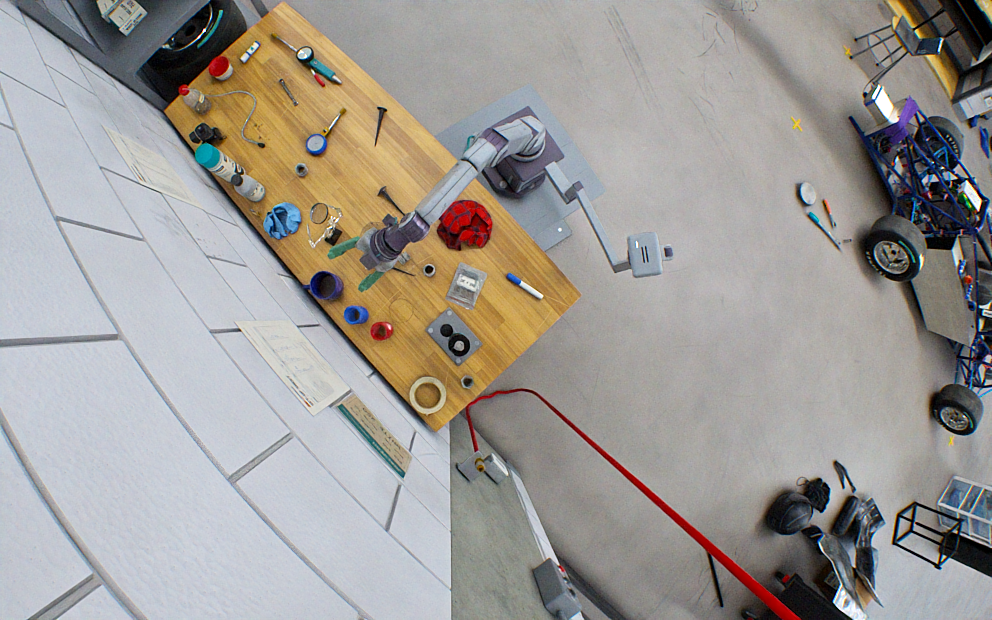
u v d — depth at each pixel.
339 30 2.234
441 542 0.714
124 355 0.387
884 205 2.113
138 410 0.352
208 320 0.625
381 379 1.322
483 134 0.836
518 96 1.463
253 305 0.851
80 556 0.201
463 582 0.658
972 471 2.027
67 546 0.192
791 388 2.129
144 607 0.209
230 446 0.445
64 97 0.636
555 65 2.195
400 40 2.222
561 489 2.166
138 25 1.098
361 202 1.307
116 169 0.677
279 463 0.505
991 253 1.623
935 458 2.059
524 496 1.781
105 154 0.670
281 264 1.339
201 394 0.469
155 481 0.309
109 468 0.273
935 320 1.920
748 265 2.149
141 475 0.299
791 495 2.028
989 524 1.416
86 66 0.886
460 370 1.292
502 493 1.493
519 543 1.132
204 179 1.250
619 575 2.147
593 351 2.172
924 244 1.659
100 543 0.217
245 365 0.628
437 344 1.295
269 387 0.644
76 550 0.201
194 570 0.272
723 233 2.156
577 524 2.161
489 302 1.293
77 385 0.298
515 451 2.176
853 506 2.007
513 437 2.178
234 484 0.404
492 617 0.623
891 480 2.080
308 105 1.317
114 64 1.030
